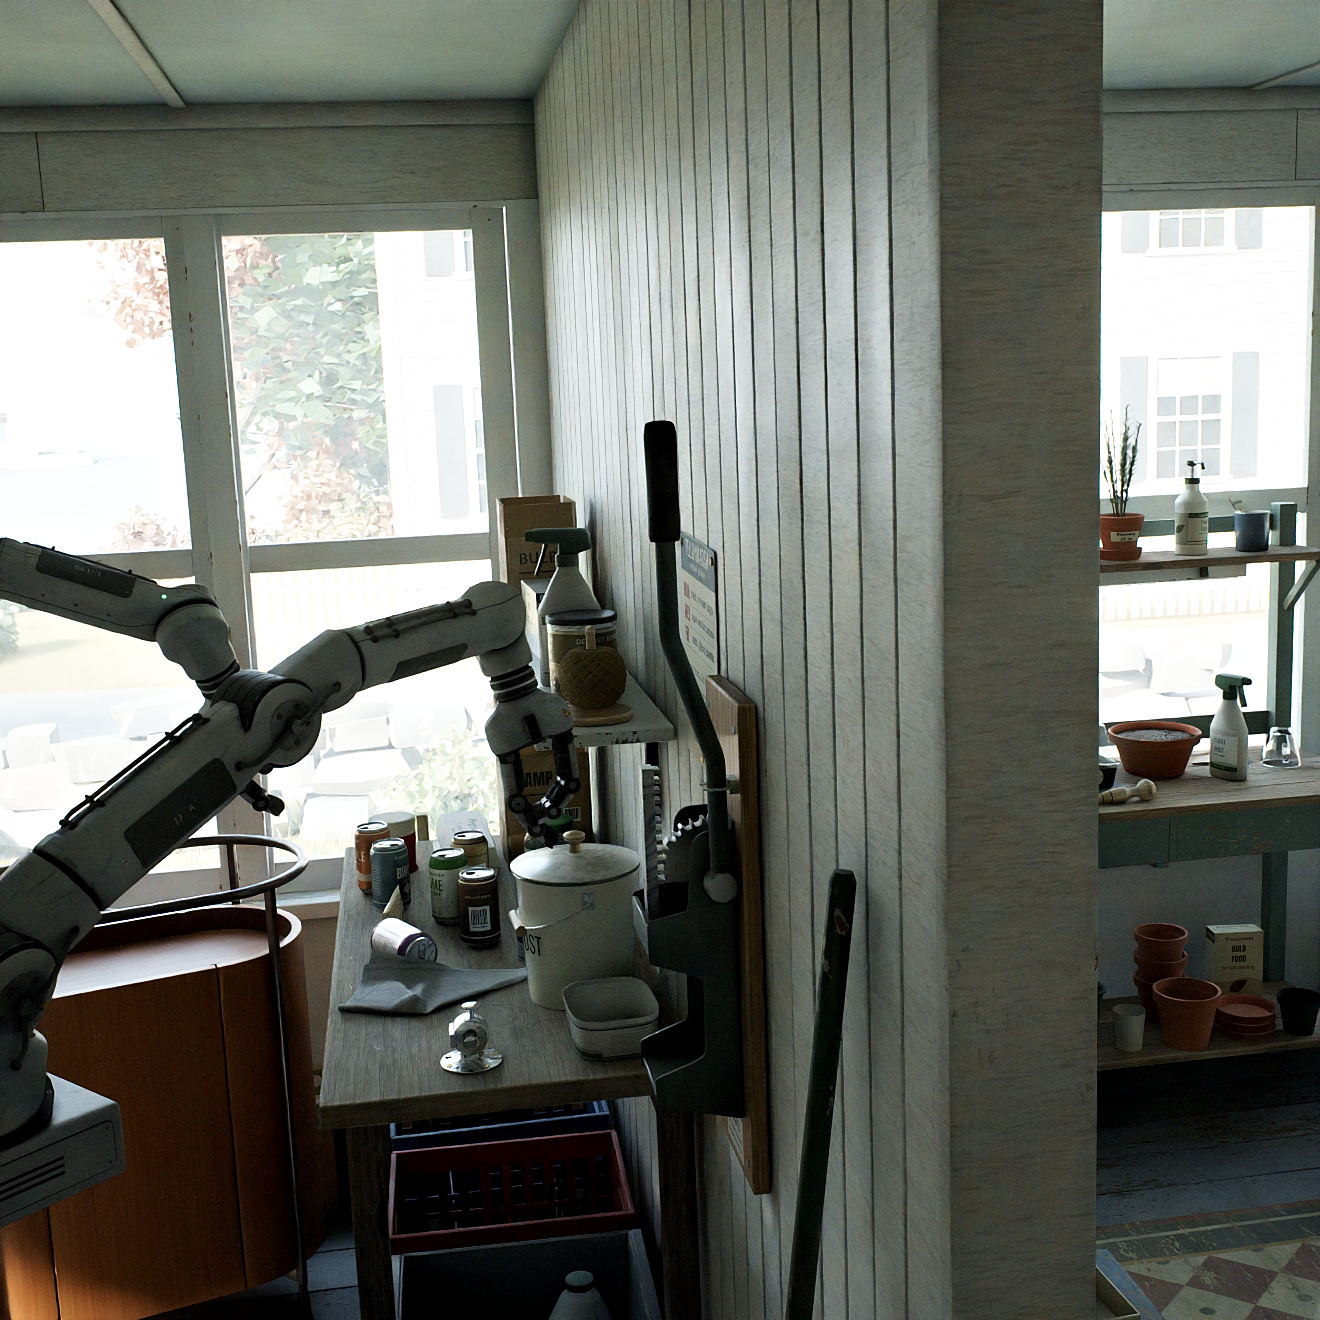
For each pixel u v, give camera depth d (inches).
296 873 116.94
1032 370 40.46
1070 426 40.85
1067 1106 43.98
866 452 47.65
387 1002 94.38
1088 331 40.52
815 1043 51.73
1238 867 162.91
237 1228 116.59
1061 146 39.65
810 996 59.25
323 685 71.97
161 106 134.54
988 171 39.46
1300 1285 121.78
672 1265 86.97
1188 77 142.04
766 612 62.35
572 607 96.60
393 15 105.69
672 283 77.68
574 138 111.99
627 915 92.58
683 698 65.06
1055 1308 44.95
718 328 67.65
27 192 134.44
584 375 115.50
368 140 138.01
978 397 40.35
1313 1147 142.88
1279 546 152.48
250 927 126.43
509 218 140.85
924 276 41.50
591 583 120.29
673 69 73.75
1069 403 40.75
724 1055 68.68
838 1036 51.62
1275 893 159.12
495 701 123.39
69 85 124.73
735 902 67.64
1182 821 138.92
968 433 40.46
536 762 117.93
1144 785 139.56
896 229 43.49
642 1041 72.49
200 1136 114.47
